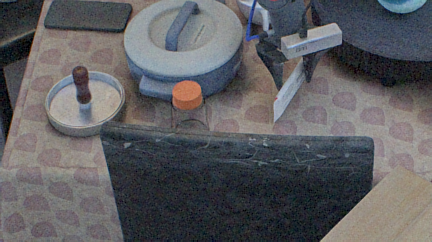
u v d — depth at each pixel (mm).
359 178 1736
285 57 1856
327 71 2028
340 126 1947
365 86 2006
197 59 1913
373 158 1719
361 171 1721
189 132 1688
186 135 1684
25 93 1986
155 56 1917
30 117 1951
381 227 1579
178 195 1793
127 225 1880
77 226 1970
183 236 1883
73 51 2054
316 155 1687
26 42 2533
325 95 1991
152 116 1954
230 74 1964
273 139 1682
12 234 1950
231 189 1764
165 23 1976
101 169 1879
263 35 1881
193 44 1943
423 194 1616
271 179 1736
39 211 1944
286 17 1862
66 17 2097
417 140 1930
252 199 1781
